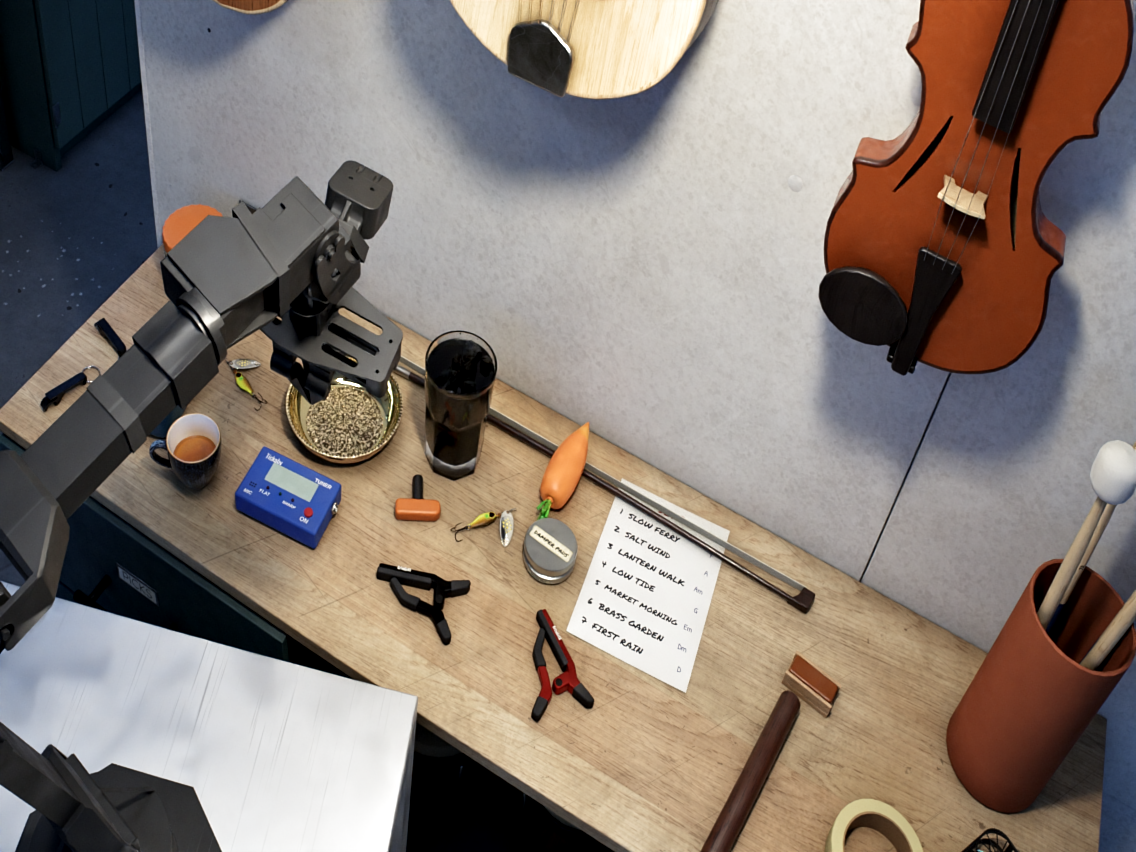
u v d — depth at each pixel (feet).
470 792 4.915
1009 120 2.759
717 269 3.986
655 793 3.675
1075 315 3.402
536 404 4.724
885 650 4.156
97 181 9.702
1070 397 3.542
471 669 3.883
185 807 3.264
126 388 2.262
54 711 3.422
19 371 8.208
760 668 4.038
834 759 3.836
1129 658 3.343
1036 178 2.865
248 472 4.179
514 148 4.166
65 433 2.200
